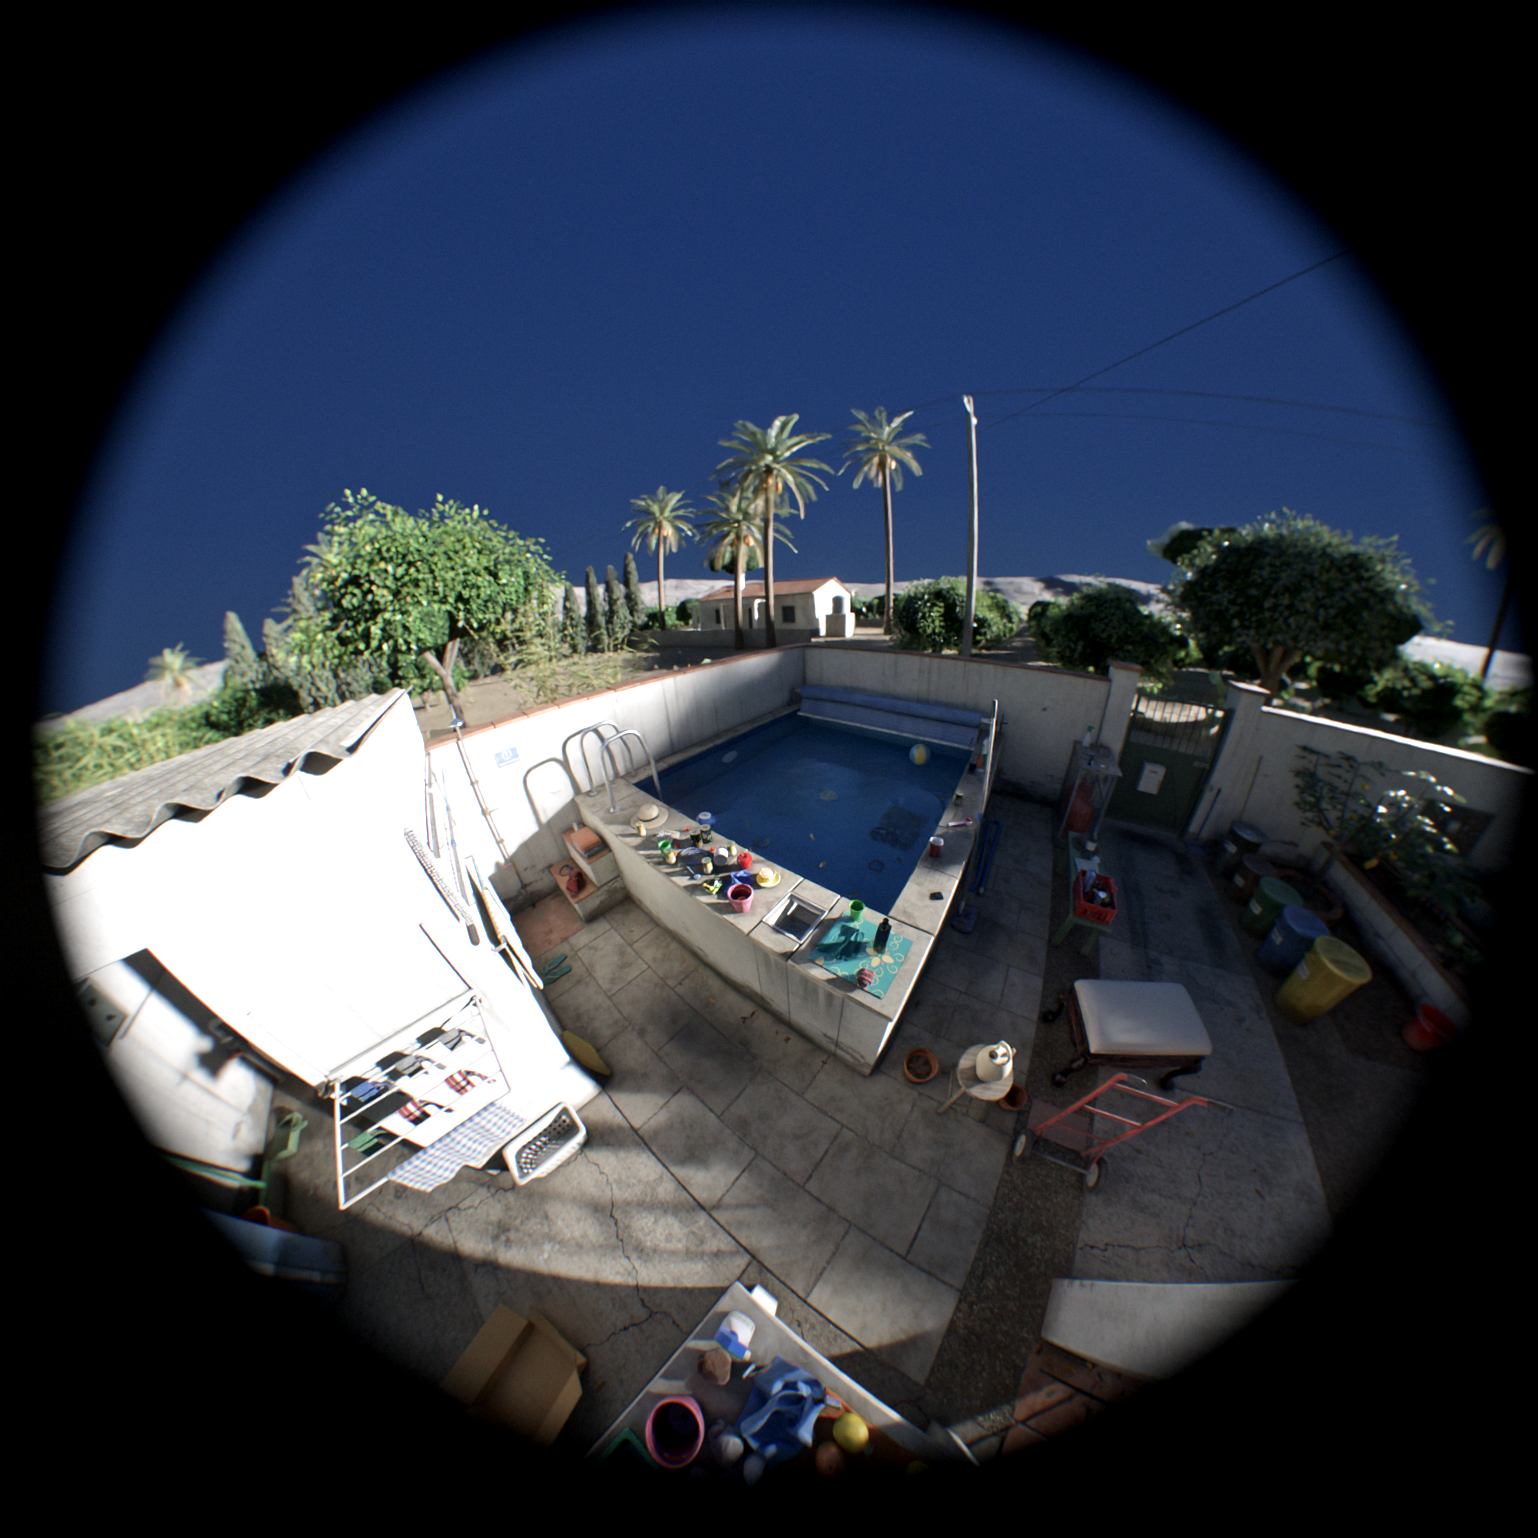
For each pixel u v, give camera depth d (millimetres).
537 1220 754
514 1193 834
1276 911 1432
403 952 730
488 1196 781
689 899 2074
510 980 1237
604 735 3264
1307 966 941
